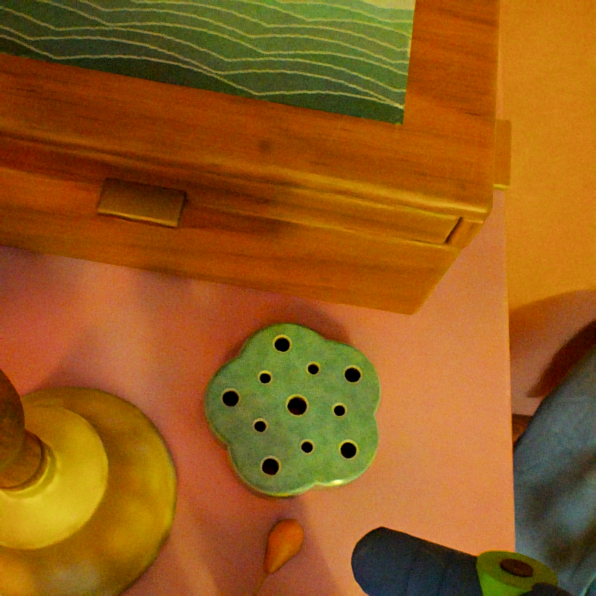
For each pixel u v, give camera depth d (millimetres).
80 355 295
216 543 273
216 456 285
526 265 669
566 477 677
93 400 278
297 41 246
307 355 286
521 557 142
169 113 230
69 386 287
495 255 330
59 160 235
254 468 268
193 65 238
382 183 228
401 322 314
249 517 277
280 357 285
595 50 419
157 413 289
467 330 315
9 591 251
